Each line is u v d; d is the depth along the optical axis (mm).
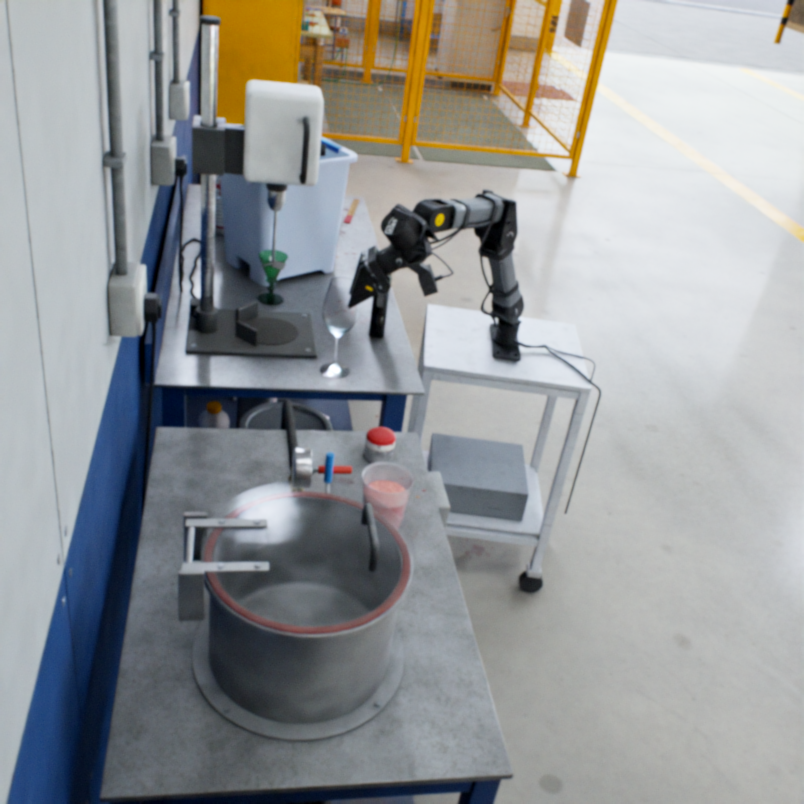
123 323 1392
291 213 2292
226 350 2032
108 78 1227
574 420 2260
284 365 2025
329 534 1413
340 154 2375
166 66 2325
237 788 1158
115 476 1525
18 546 831
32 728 912
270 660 1183
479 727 1291
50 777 1014
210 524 1255
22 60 790
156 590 1437
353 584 1445
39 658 938
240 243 2373
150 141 1963
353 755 1223
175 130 2724
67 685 1111
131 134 1613
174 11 2341
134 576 1457
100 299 1297
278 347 2076
